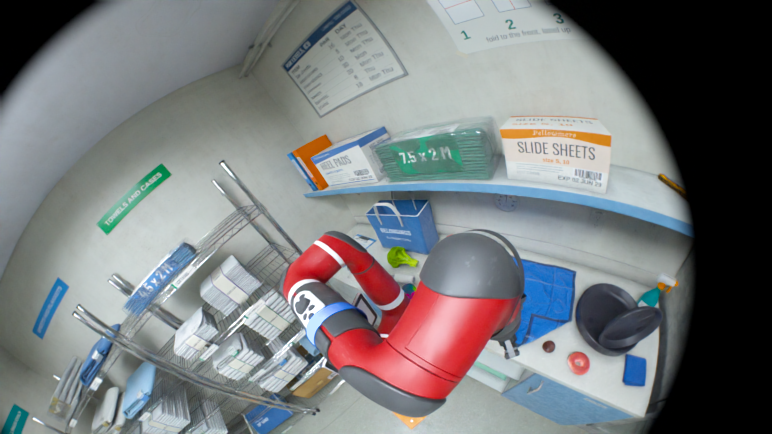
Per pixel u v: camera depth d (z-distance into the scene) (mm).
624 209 134
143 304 655
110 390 780
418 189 678
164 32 232
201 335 830
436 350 129
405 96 589
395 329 171
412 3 186
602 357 238
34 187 334
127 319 847
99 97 321
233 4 243
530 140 277
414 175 673
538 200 520
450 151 479
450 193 868
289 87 878
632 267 226
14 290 383
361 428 1223
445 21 204
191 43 388
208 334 848
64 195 548
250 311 882
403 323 164
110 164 676
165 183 912
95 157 600
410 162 623
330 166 963
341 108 846
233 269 902
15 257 375
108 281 812
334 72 648
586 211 355
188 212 1045
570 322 404
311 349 1294
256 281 972
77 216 641
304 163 1065
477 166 458
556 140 217
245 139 1072
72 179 552
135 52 242
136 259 935
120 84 351
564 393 329
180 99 747
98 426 523
